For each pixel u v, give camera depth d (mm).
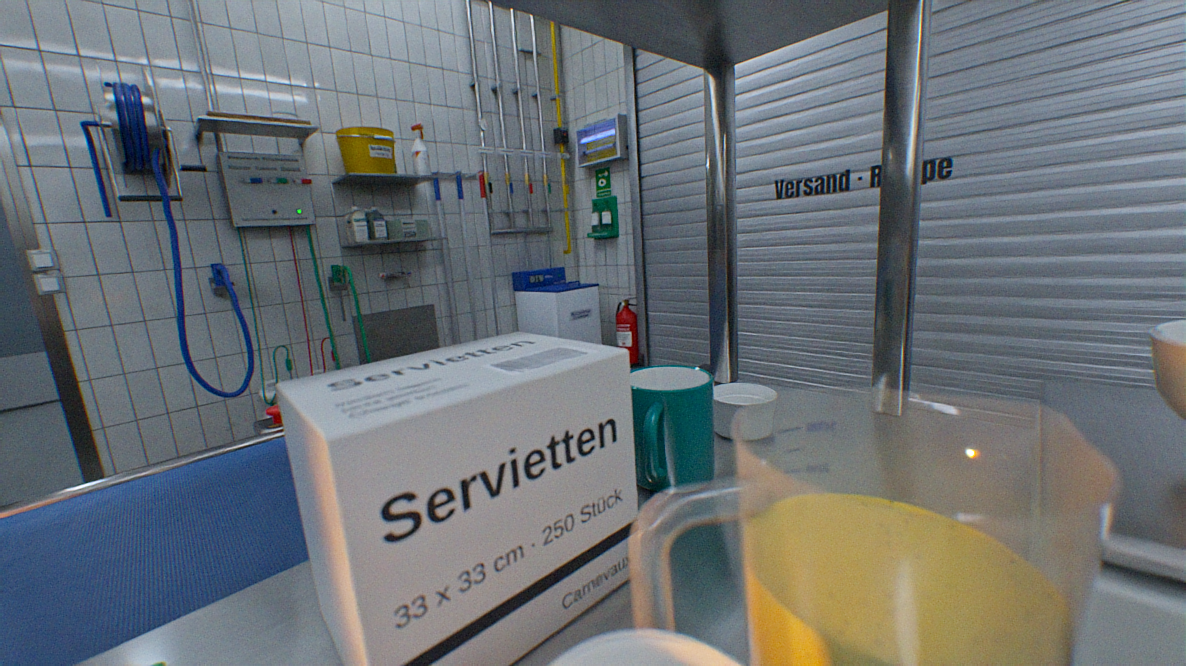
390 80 2581
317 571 272
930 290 1964
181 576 408
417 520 207
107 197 1896
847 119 2078
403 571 205
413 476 204
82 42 1813
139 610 371
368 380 260
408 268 2741
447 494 215
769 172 2365
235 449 683
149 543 463
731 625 263
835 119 2109
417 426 203
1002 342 1825
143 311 1998
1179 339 270
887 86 471
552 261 3450
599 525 281
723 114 602
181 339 1808
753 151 2405
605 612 279
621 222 3207
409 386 241
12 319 4332
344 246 2456
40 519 528
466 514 222
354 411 209
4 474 2900
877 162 2020
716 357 673
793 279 2373
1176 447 257
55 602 388
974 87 1754
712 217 638
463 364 279
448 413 211
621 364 280
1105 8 1500
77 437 1895
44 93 1761
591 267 3501
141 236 1972
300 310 2389
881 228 496
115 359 1953
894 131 473
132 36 1903
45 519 527
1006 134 1713
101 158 1875
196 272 2104
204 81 2034
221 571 411
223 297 2175
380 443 193
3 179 1710
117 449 1981
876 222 2065
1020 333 1783
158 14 1949
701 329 2830
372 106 2532
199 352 2134
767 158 2360
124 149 1660
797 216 2304
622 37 493
